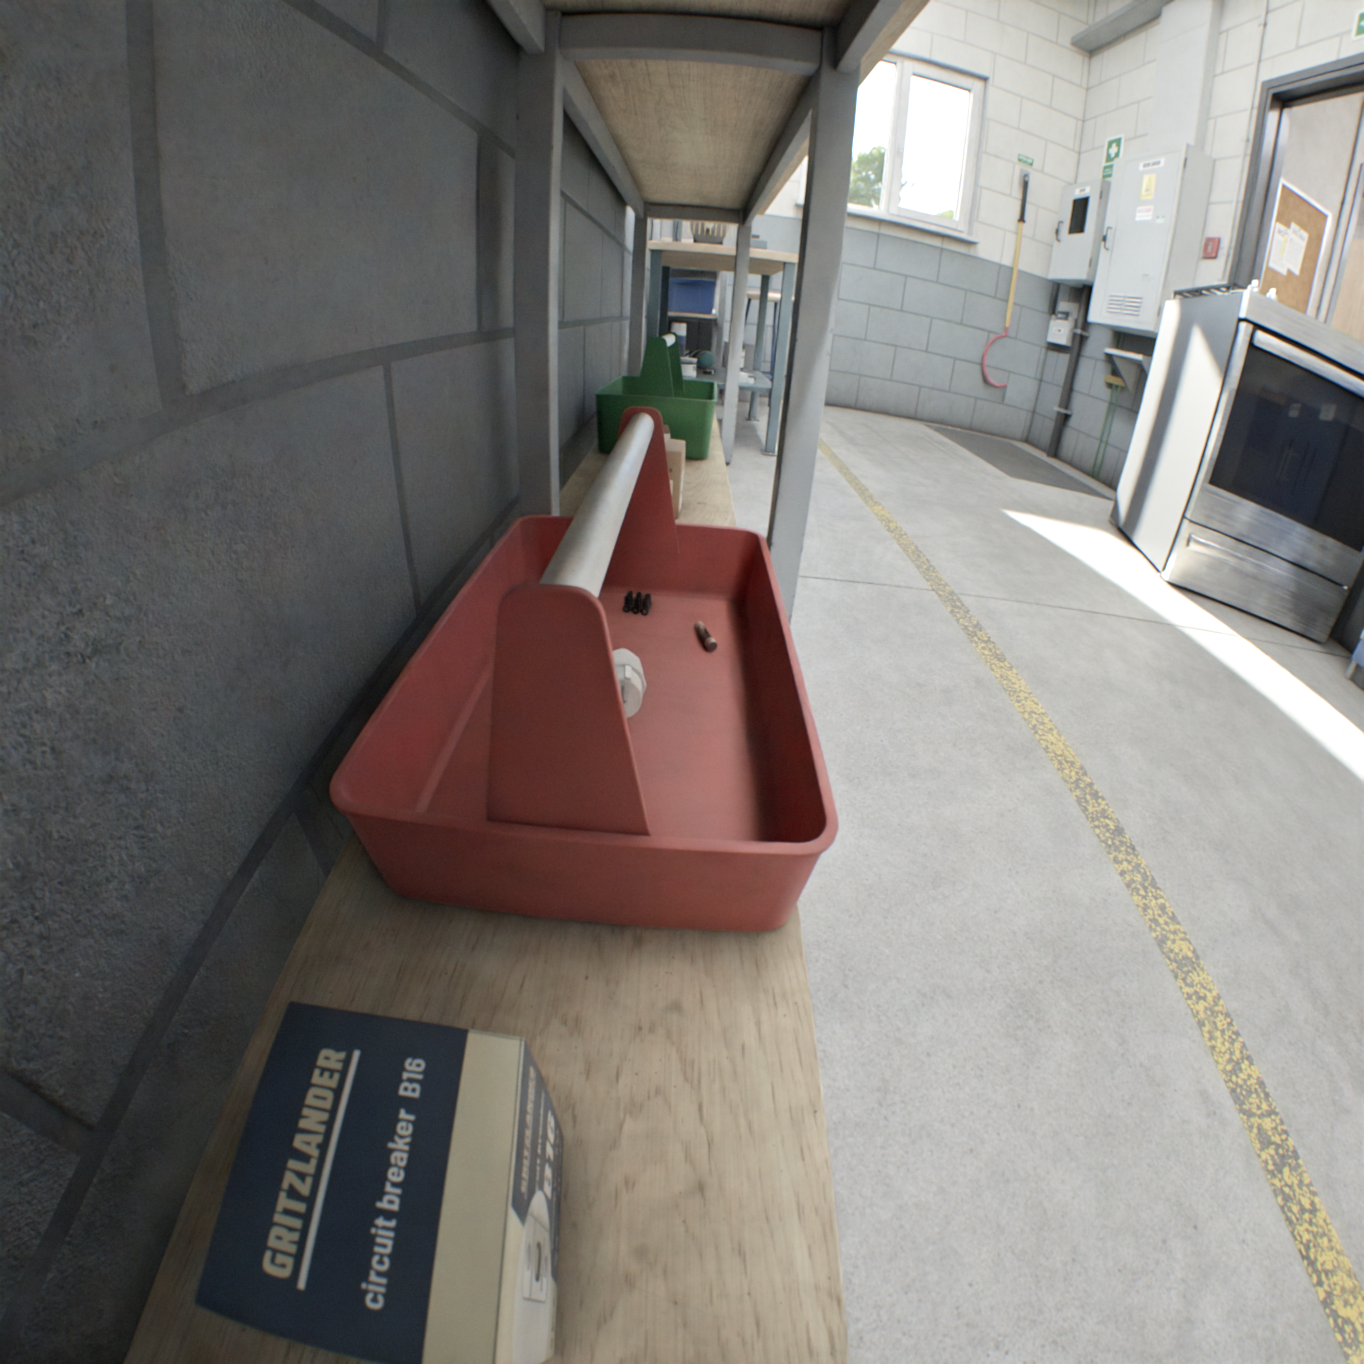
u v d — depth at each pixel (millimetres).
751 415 2768
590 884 275
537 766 236
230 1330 112
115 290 143
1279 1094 326
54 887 138
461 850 264
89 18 84
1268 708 926
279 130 204
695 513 865
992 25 2172
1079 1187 311
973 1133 362
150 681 197
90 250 125
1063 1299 245
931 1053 423
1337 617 1346
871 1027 445
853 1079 407
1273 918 499
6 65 67
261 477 265
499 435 685
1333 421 1017
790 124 698
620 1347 141
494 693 217
